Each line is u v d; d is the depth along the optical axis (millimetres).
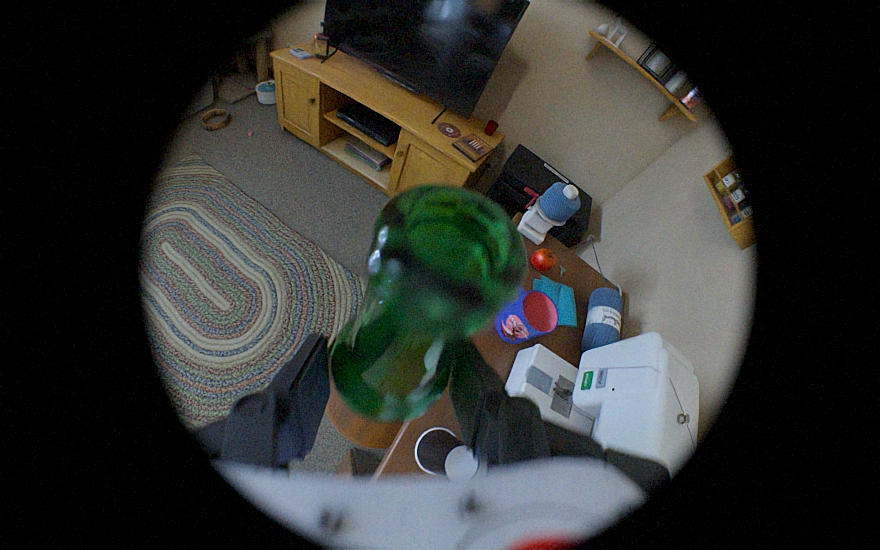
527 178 1133
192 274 955
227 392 826
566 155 1304
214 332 901
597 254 1145
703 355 437
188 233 1016
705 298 507
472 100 1075
